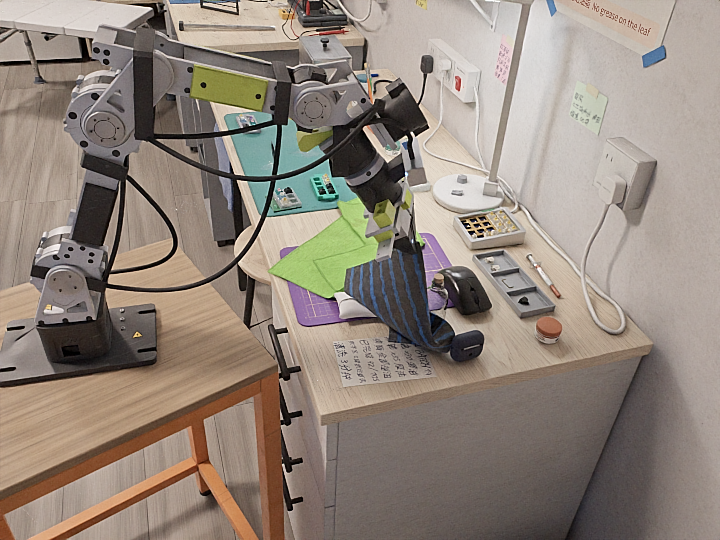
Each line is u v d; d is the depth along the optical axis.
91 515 1.414
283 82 0.750
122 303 1.039
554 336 1.014
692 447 1.017
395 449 1.011
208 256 2.409
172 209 2.655
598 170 1.078
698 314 0.963
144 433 0.861
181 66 0.719
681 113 0.938
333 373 0.952
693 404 1.000
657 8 0.950
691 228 0.951
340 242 1.215
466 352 0.965
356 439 0.965
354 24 2.271
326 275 1.131
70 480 0.824
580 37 1.124
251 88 0.744
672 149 0.963
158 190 2.769
